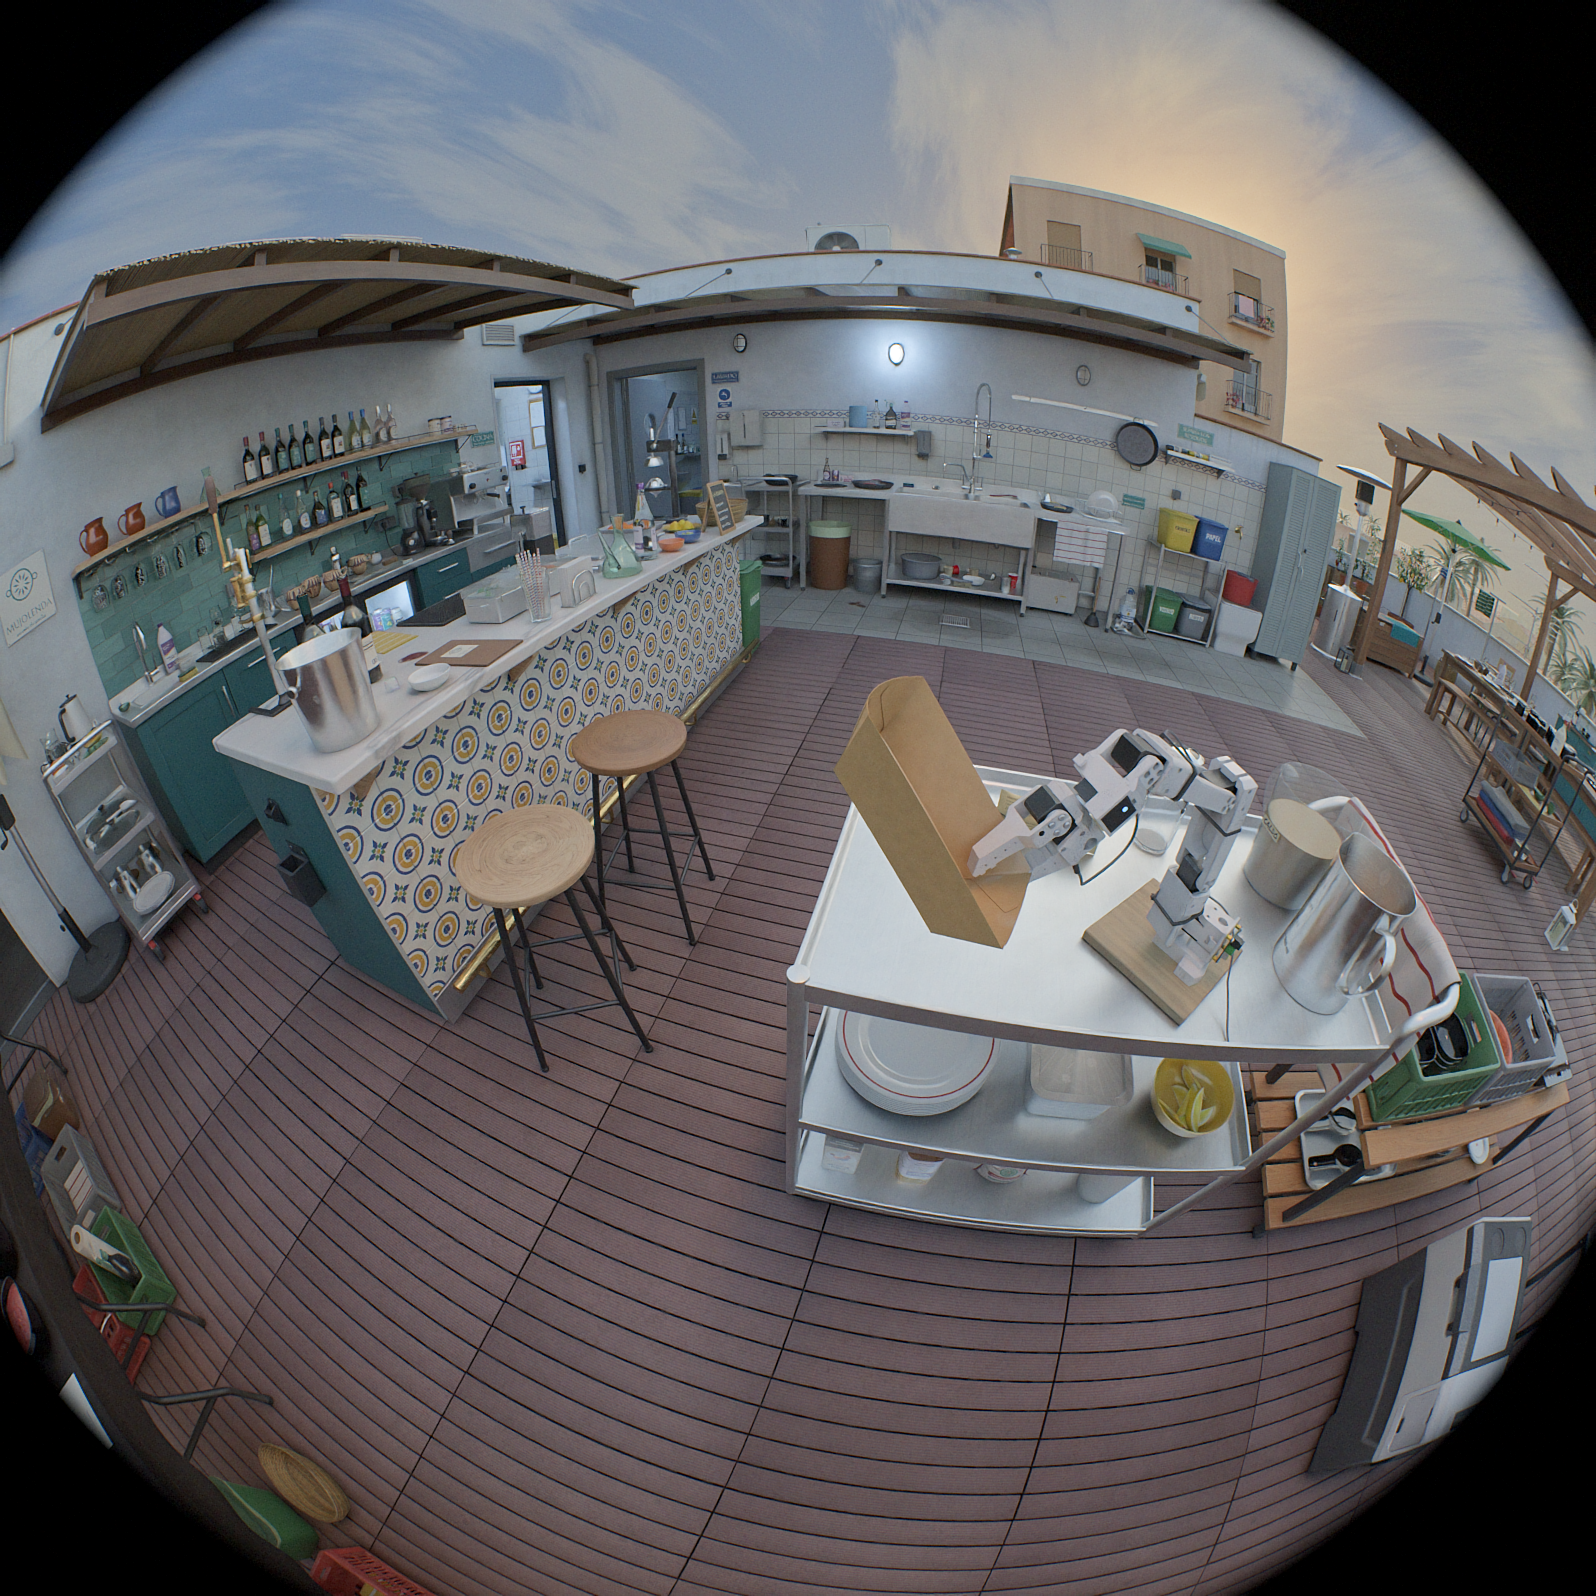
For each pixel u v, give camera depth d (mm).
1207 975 544
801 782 2493
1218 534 3575
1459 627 4059
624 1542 378
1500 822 1595
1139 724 2918
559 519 5161
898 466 4570
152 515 1496
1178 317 2910
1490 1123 394
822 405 4440
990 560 4795
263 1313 610
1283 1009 496
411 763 1267
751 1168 1193
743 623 3459
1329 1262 637
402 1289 820
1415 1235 521
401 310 2208
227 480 1880
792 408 4526
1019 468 4239
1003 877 460
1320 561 3216
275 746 1041
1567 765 922
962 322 3613
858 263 3556
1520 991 514
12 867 938
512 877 1097
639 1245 1021
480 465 3506
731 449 4888
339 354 2220
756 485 4702
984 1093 826
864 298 2957
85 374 638
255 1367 458
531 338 3671
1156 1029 514
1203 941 532
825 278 3713
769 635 3947
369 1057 1354
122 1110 891
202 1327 463
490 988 1611
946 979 600
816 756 2660
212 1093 1103
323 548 2679
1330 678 3816
